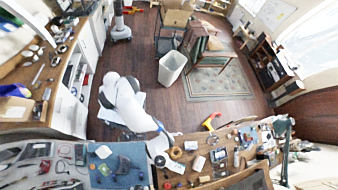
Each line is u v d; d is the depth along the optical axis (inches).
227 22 152.72
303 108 65.48
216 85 91.01
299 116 67.88
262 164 21.90
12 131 27.95
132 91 22.88
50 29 43.44
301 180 28.24
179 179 33.56
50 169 25.97
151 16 119.20
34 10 38.23
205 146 39.89
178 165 34.57
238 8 127.30
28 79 30.71
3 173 24.61
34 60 33.79
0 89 24.59
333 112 55.56
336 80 58.43
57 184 23.94
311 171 32.37
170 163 30.66
